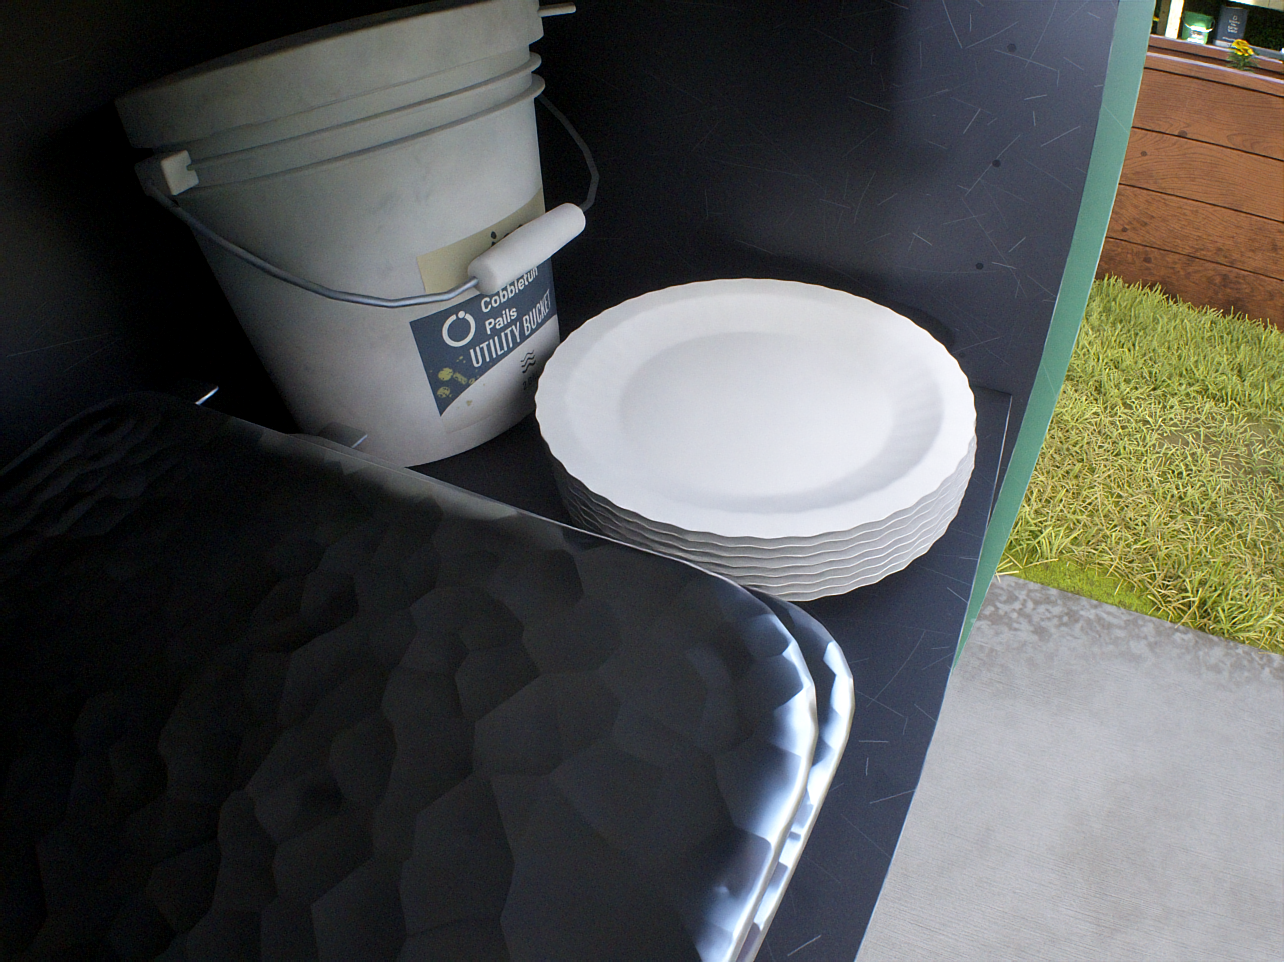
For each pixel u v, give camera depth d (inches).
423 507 7.38
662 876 4.43
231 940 4.09
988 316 15.67
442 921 4.25
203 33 14.31
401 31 9.97
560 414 13.56
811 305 16.42
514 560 6.79
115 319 14.87
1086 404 47.99
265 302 13.11
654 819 4.75
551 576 6.60
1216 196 50.65
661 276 19.69
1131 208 55.71
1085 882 24.17
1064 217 13.27
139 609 6.63
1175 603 33.44
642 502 11.57
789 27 13.49
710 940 4.00
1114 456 43.84
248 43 15.51
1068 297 15.01
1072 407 47.31
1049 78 11.63
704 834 4.59
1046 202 13.28
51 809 4.83
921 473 11.70
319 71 9.70
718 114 15.66
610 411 14.37
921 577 12.64
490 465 16.23
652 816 4.77
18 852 4.49
